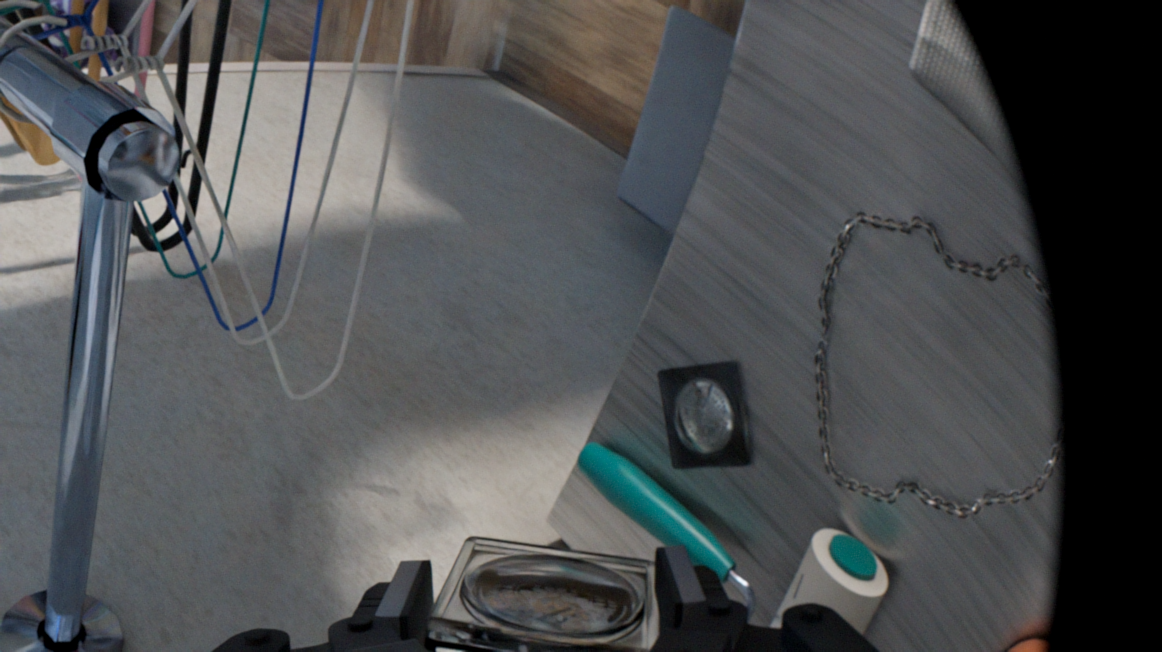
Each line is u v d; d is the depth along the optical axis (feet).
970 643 0.741
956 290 0.709
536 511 1.742
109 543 1.622
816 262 0.943
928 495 0.805
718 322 1.150
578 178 3.240
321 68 3.798
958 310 0.713
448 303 2.328
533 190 3.046
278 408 1.932
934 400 0.783
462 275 2.457
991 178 0.599
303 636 1.489
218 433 1.859
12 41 1.037
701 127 2.351
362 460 1.826
